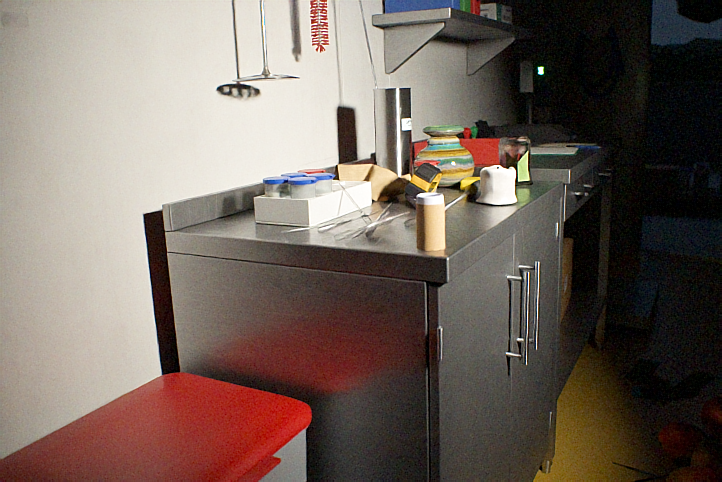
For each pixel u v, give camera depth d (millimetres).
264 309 1092
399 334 974
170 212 1153
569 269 2582
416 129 2259
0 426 965
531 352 1479
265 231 1130
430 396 973
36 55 976
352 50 1828
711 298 3374
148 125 1188
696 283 3639
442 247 954
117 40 1110
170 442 902
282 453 961
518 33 2415
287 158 1588
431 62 2335
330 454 1091
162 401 1027
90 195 1086
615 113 4236
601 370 2583
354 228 1126
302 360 1076
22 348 991
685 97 8376
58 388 1054
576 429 2145
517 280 1237
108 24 1090
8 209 955
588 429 2141
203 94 1310
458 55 2571
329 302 1024
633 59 4113
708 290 3506
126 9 1121
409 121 1613
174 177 1257
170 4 1211
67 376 1069
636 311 2973
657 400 2312
